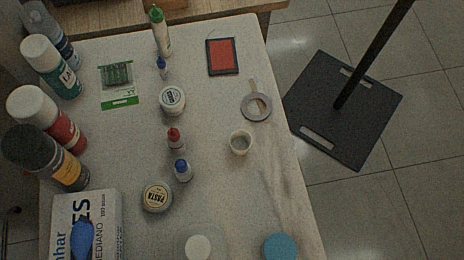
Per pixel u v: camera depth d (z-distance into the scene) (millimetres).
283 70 1859
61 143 686
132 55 859
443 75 1836
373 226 1550
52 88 765
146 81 831
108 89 823
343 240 1530
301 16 1992
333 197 1601
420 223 1553
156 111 801
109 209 656
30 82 1029
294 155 757
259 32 880
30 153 536
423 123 1734
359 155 1658
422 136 1709
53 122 626
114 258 624
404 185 1619
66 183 664
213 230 517
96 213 654
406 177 1633
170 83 828
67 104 810
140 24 896
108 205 659
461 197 1594
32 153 536
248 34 878
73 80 772
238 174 743
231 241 691
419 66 1858
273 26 1968
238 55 855
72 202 662
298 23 1974
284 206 716
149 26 909
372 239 1530
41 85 830
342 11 2003
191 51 861
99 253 627
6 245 1437
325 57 1867
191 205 719
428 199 1593
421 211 1573
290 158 755
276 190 729
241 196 725
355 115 1737
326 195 1605
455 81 1822
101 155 762
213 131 780
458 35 1931
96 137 778
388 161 1663
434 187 1613
